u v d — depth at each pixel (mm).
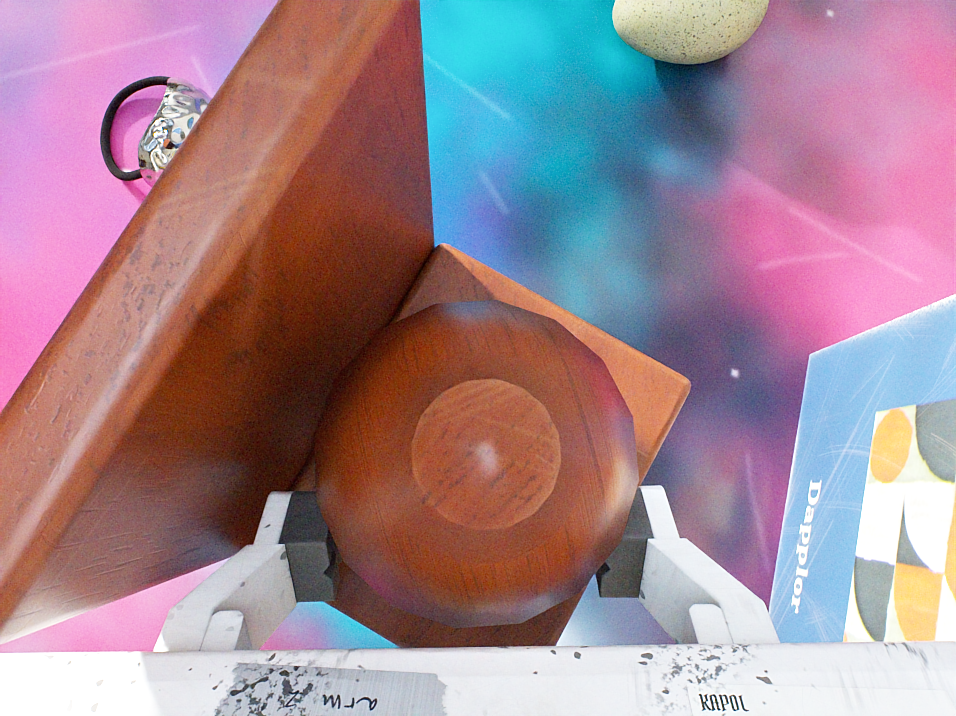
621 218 419
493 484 108
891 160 420
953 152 420
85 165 432
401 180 145
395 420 127
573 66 434
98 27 446
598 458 130
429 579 129
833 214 416
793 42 433
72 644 389
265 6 446
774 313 408
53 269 422
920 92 426
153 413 94
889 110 425
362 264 151
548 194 422
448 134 429
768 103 428
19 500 86
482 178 425
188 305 91
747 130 425
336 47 95
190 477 121
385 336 149
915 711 112
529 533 124
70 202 428
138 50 443
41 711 114
